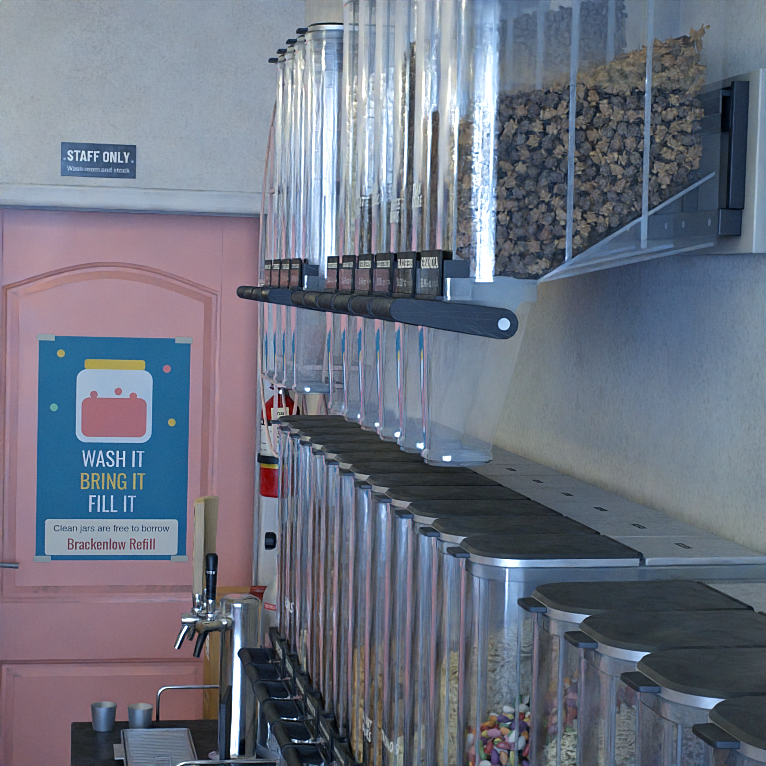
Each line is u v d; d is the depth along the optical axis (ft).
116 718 16.601
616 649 3.693
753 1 5.533
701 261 5.947
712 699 3.262
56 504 16.356
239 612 10.869
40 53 15.693
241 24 16.006
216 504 11.125
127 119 15.875
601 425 7.022
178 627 16.648
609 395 6.925
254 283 16.556
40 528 16.344
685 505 6.061
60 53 15.725
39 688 16.447
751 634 3.775
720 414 5.752
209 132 16.020
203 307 16.486
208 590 10.735
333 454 7.645
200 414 16.550
